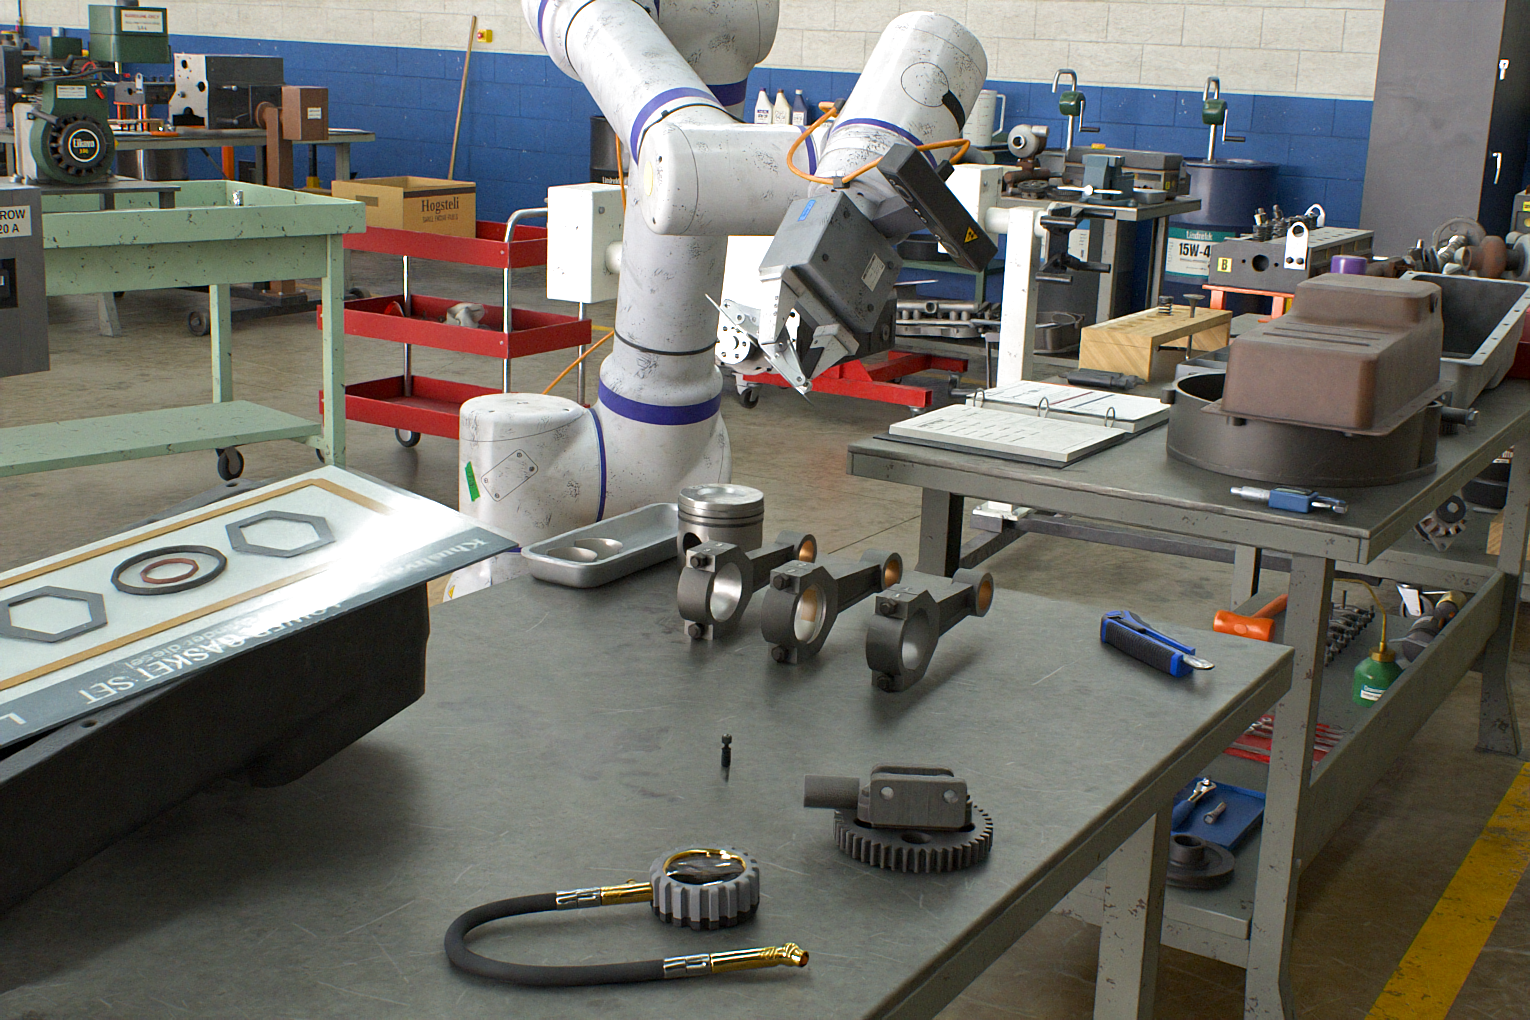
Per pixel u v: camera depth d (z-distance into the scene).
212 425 5.275
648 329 2.333
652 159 1.660
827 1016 1.120
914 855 1.313
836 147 1.570
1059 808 1.440
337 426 5.270
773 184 1.661
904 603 1.662
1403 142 8.256
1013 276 5.074
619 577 1.982
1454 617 3.563
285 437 5.286
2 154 9.364
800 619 1.784
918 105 1.577
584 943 1.196
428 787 1.426
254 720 1.343
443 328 5.652
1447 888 3.315
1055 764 1.528
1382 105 8.273
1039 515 5.243
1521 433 3.169
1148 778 1.519
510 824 1.367
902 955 1.199
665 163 1.633
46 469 4.800
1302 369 2.464
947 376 8.118
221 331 5.620
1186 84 9.661
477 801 1.405
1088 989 2.903
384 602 1.443
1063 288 9.571
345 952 1.171
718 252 2.312
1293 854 2.572
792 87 10.834
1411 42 8.163
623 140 1.803
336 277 5.172
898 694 1.674
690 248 2.282
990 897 1.285
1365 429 2.443
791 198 1.671
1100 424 2.865
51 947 1.161
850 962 1.187
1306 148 9.412
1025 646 1.823
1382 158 8.314
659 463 2.403
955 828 1.340
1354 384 2.435
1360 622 3.877
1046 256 4.982
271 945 1.176
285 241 5.053
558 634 1.796
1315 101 9.348
